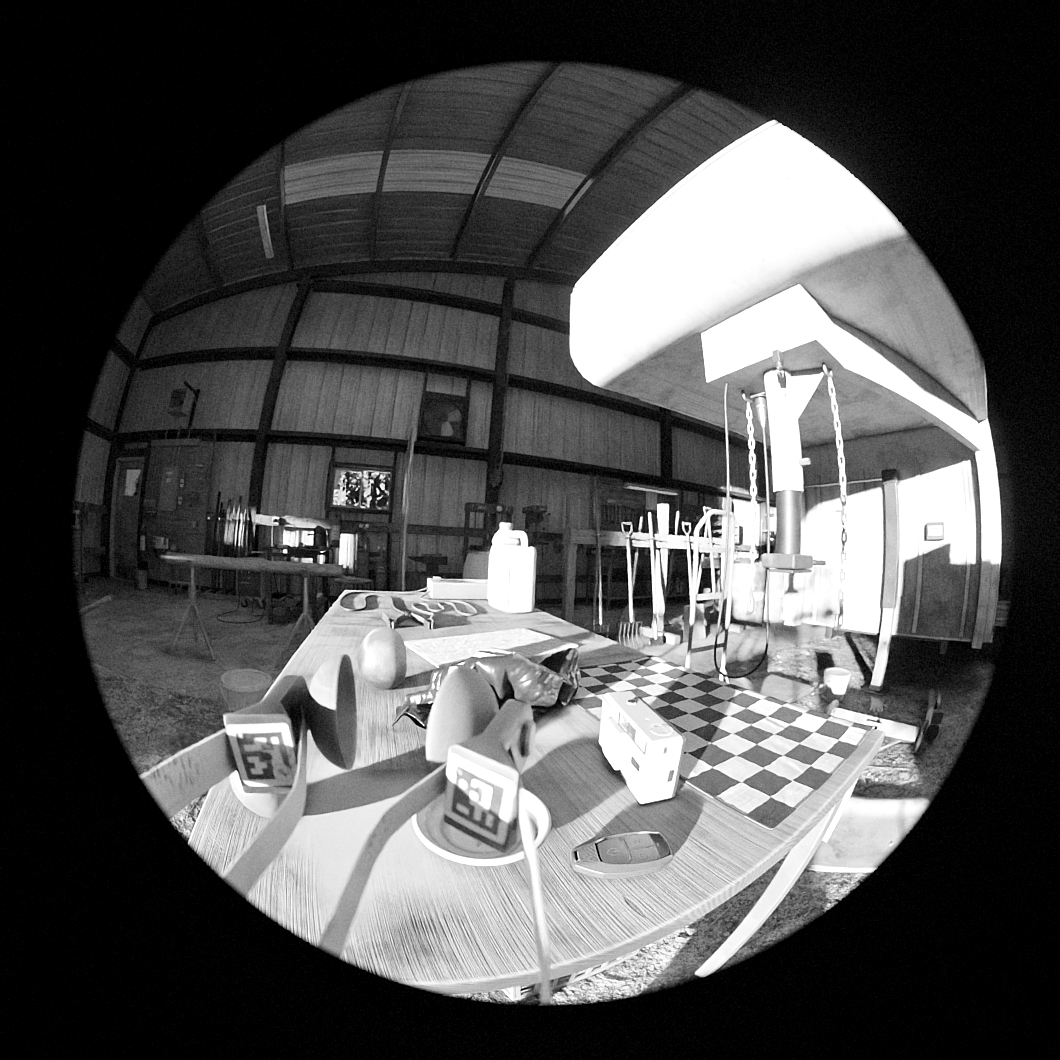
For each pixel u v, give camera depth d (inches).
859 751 9.90
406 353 213.22
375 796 9.20
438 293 213.16
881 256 21.01
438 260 212.24
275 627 122.46
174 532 144.41
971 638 43.01
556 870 6.93
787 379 43.29
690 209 39.80
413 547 215.54
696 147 114.50
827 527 95.97
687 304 48.10
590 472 265.50
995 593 36.50
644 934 4.31
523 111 89.99
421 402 214.21
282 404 182.34
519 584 44.97
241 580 142.96
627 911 5.21
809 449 102.14
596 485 257.51
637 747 10.69
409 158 116.21
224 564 79.80
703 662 117.89
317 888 4.46
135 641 60.70
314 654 22.21
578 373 264.08
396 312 209.47
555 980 12.21
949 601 53.40
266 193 93.87
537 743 14.27
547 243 211.64
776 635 151.75
